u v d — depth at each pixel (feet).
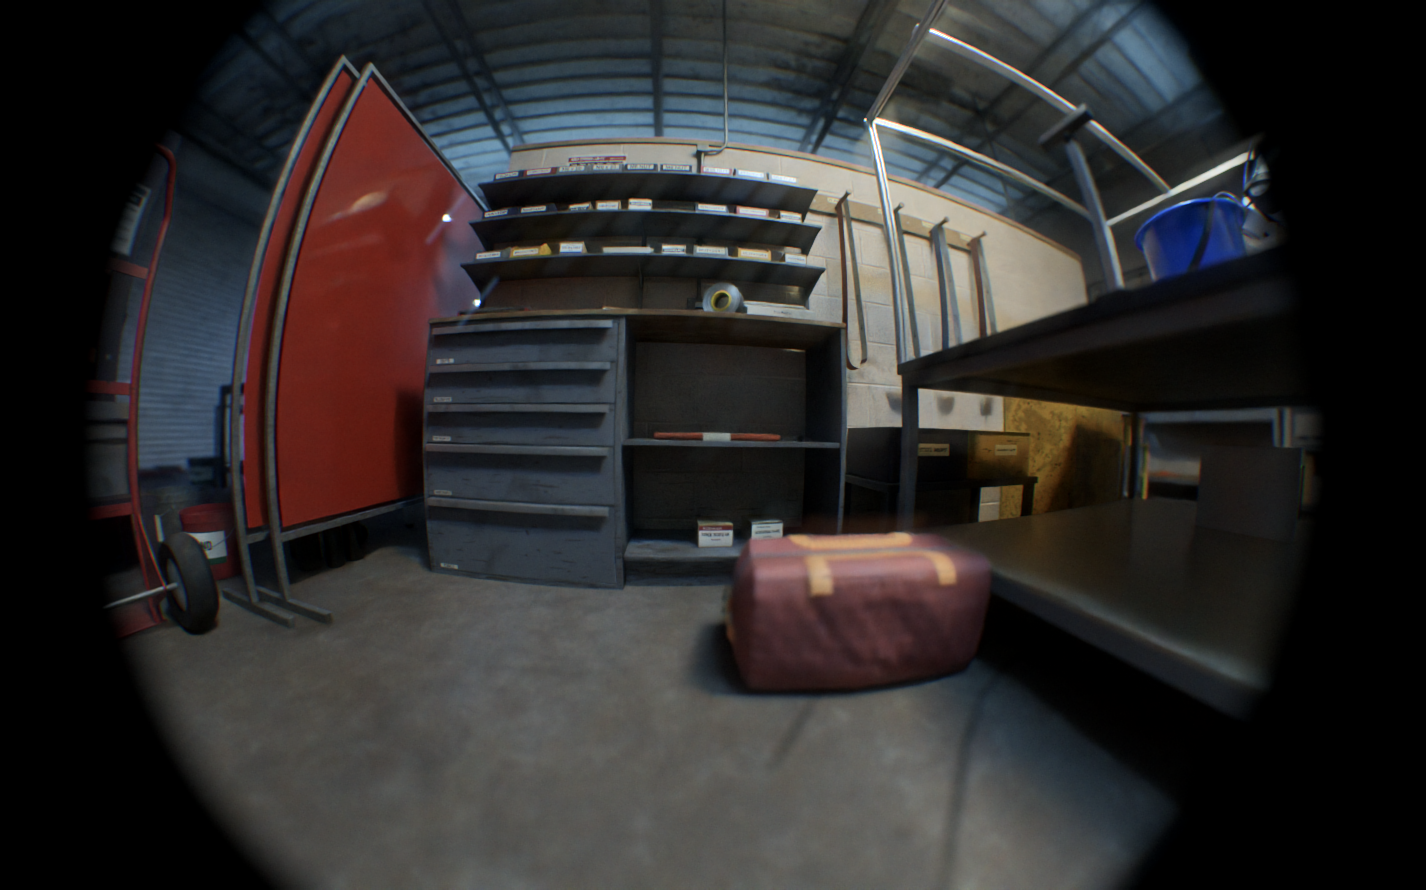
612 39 5.522
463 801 0.906
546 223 3.926
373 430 3.127
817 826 0.954
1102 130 1.959
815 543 2.392
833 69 6.222
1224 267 0.448
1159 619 0.837
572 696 1.799
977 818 0.783
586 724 1.576
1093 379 2.357
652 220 4.055
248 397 1.628
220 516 1.702
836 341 3.756
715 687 1.994
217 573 1.592
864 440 4.232
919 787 1.045
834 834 0.900
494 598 2.943
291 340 1.911
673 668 2.195
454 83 5.771
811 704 1.783
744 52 6.099
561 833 0.883
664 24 5.271
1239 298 0.420
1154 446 6.520
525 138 8.624
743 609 1.955
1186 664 0.543
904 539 2.368
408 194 3.066
